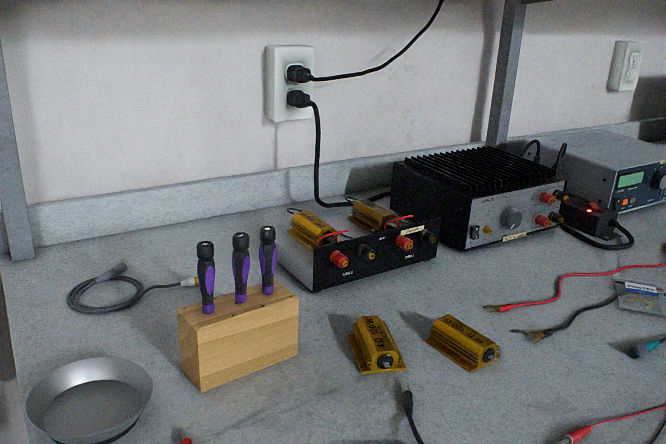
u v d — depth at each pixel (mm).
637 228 958
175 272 754
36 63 752
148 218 870
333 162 1019
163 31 823
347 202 989
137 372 532
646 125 1477
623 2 1319
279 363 588
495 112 1146
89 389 524
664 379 585
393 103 1079
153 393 537
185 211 898
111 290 705
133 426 496
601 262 833
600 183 974
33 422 462
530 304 712
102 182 853
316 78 858
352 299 711
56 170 813
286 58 896
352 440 494
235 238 525
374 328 608
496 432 509
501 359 609
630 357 619
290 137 992
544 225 884
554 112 1326
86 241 826
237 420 510
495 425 517
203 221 910
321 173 1005
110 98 817
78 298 676
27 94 760
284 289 586
